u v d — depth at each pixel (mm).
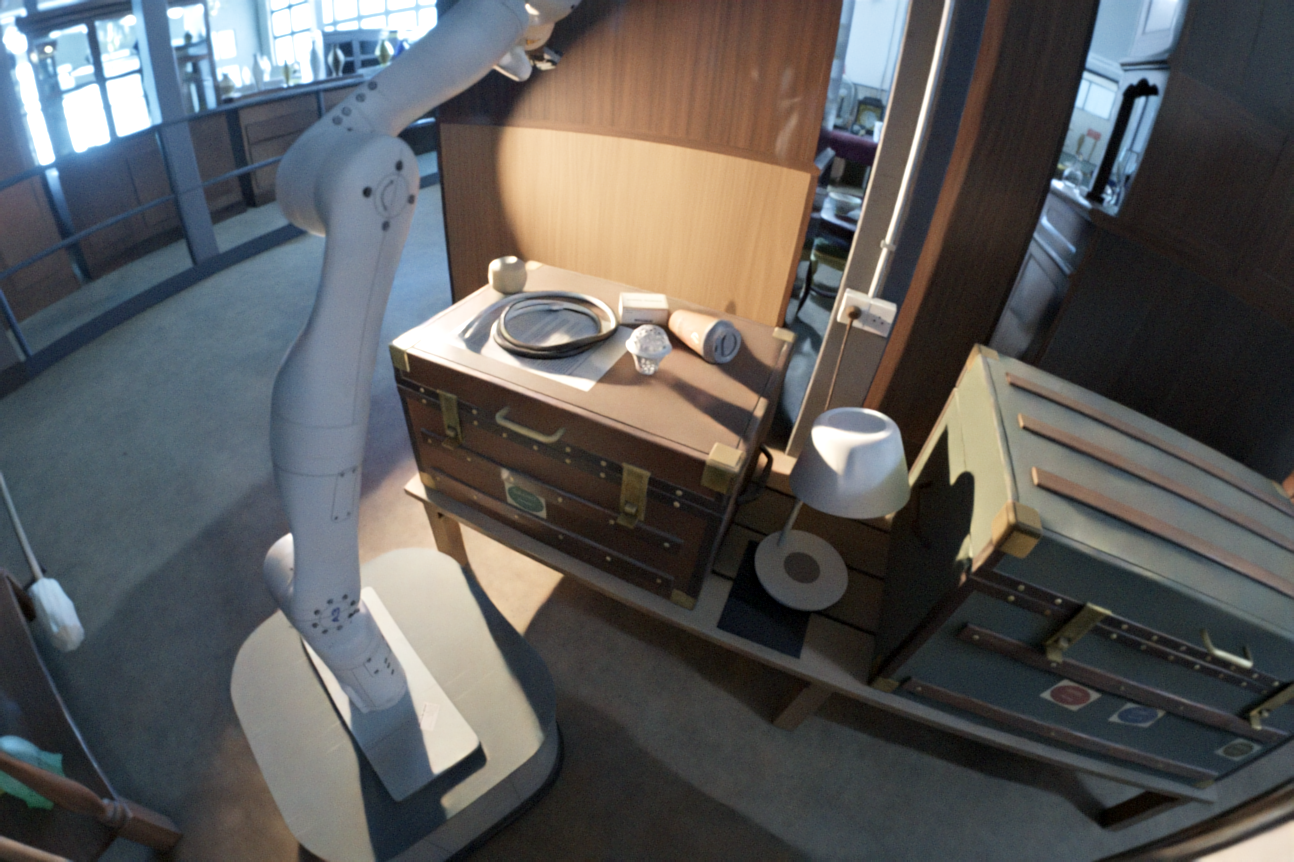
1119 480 559
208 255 2549
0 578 810
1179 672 451
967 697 670
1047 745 650
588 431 743
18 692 632
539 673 759
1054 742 638
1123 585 449
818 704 858
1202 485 560
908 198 923
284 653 729
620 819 828
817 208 1316
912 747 923
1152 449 625
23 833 442
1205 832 176
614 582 924
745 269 1345
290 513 427
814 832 802
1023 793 806
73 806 447
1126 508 505
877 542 1019
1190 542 456
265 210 3651
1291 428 720
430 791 603
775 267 1302
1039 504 518
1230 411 824
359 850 524
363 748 627
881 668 737
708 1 972
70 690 807
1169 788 536
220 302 2326
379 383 1817
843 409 783
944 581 636
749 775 897
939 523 747
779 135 1099
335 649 549
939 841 759
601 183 1385
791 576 926
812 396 1302
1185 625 420
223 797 743
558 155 1388
